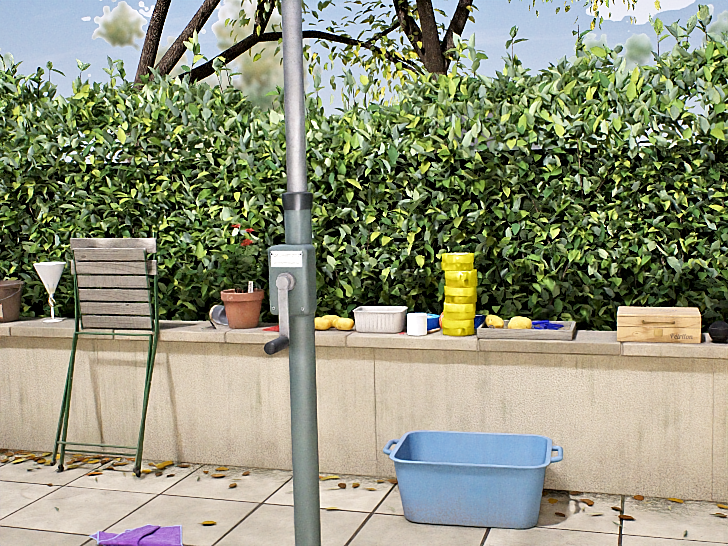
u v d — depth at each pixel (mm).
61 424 3702
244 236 4003
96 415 3865
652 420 3203
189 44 4229
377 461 3518
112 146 4149
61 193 4295
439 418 3428
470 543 2867
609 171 3621
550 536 2905
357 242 3981
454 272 3351
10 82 4687
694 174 3562
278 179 3892
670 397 3178
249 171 3966
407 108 3804
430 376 3422
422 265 3795
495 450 3278
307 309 1953
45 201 4482
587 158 3718
